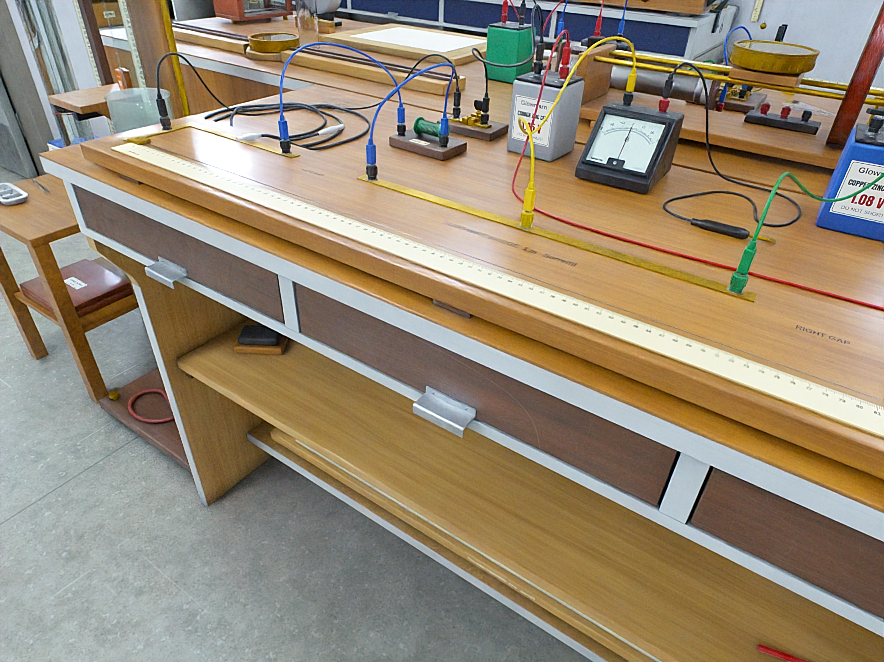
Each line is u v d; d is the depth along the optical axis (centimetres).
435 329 50.8
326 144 86.7
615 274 51.8
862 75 73.0
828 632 70.1
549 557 77.0
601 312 46.3
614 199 73.4
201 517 127.0
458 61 134.3
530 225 58.2
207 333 112.0
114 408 146.2
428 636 107.8
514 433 54.1
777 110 111.9
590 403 44.8
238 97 132.5
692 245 63.7
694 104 113.4
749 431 40.6
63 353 170.9
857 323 46.7
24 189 147.8
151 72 114.7
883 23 71.3
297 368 106.8
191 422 116.6
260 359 108.5
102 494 131.0
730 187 78.2
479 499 84.3
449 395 56.8
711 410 40.9
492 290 48.5
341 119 97.2
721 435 40.2
